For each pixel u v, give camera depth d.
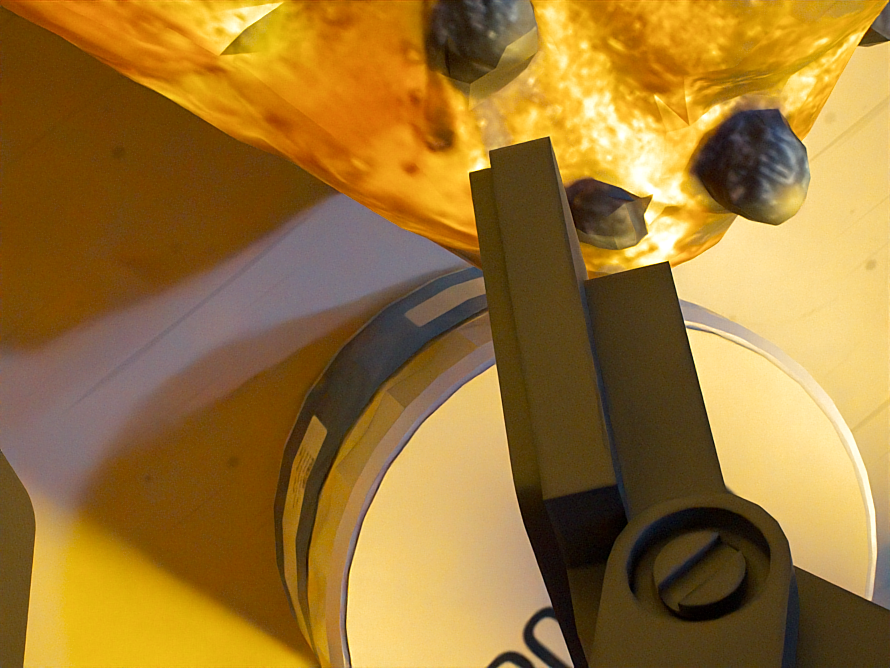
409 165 0.228
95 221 0.348
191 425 0.361
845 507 0.339
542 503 0.131
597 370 0.139
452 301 0.346
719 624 0.120
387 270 0.365
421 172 0.229
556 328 0.138
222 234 0.355
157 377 0.357
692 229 0.254
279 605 0.374
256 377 0.362
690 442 0.138
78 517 0.359
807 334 0.393
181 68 0.224
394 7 0.214
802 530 0.338
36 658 0.362
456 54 0.216
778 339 0.391
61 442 0.355
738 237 0.384
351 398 0.340
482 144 0.226
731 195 0.246
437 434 0.315
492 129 0.225
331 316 0.364
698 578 0.125
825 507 0.338
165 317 0.355
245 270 0.357
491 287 0.145
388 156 0.227
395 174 0.230
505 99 0.225
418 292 0.359
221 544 0.368
